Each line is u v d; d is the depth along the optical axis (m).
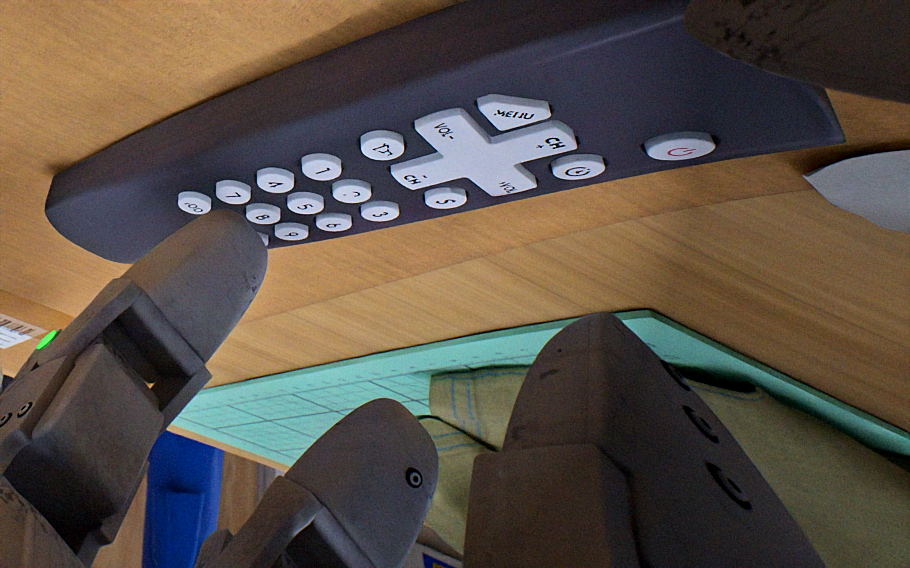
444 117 0.164
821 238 0.224
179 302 0.168
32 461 0.145
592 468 0.092
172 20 0.190
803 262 0.235
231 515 2.635
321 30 0.184
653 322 0.274
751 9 0.097
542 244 0.253
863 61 0.087
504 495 0.095
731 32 0.100
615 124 0.158
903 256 0.225
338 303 0.318
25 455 0.145
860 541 0.303
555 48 0.146
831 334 0.263
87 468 0.140
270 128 0.185
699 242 0.236
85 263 0.320
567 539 0.087
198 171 0.202
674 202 0.215
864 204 0.201
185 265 0.171
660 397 0.106
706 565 0.089
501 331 0.309
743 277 0.247
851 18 0.088
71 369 0.156
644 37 0.140
